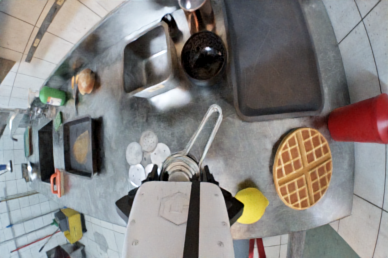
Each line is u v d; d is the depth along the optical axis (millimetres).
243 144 374
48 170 957
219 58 372
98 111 550
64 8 286
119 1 358
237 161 379
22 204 1259
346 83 267
